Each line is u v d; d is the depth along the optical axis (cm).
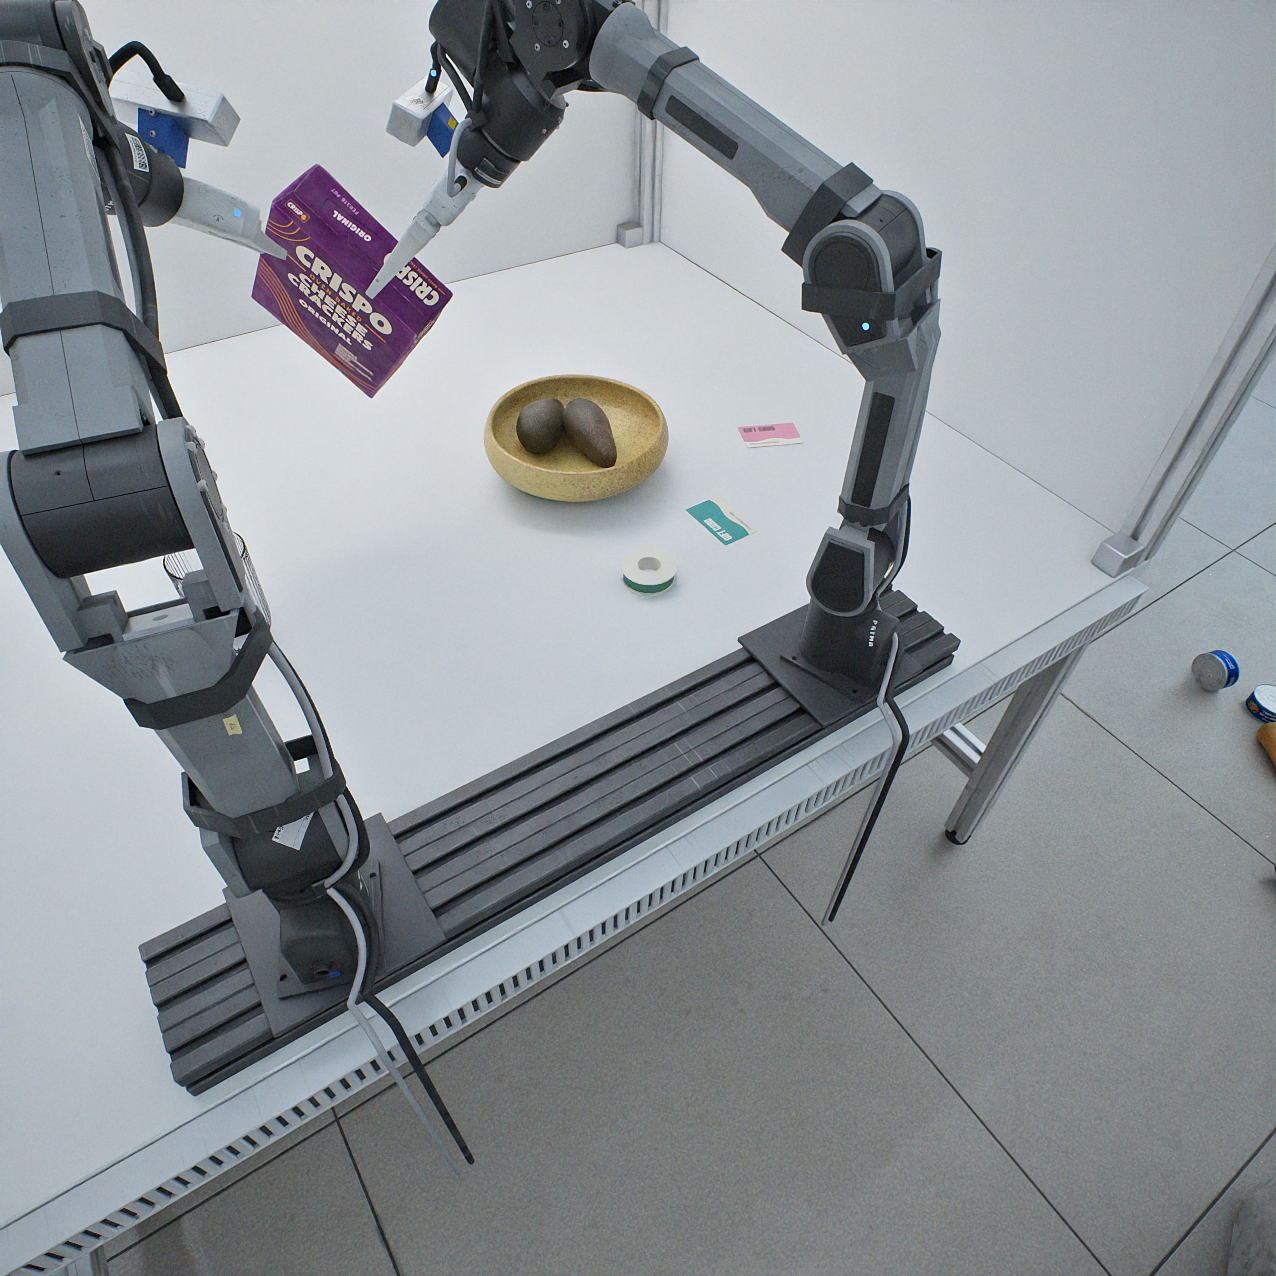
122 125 53.9
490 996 71.4
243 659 43.0
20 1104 62.0
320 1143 122.3
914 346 61.4
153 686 39.9
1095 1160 123.1
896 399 64.7
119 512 36.7
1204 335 92.5
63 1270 93.3
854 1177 121.1
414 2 125.2
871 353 62.2
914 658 89.7
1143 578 211.1
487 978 69.9
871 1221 117.5
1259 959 144.5
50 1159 59.7
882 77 113.6
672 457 120.2
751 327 147.3
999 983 140.9
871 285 58.4
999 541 109.5
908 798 165.4
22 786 80.7
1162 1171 122.2
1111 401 104.6
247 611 45.1
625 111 154.2
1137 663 191.3
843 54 117.3
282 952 59.7
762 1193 119.5
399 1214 116.6
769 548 107.3
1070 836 160.4
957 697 91.8
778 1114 126.6
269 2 115.6
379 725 86.9
